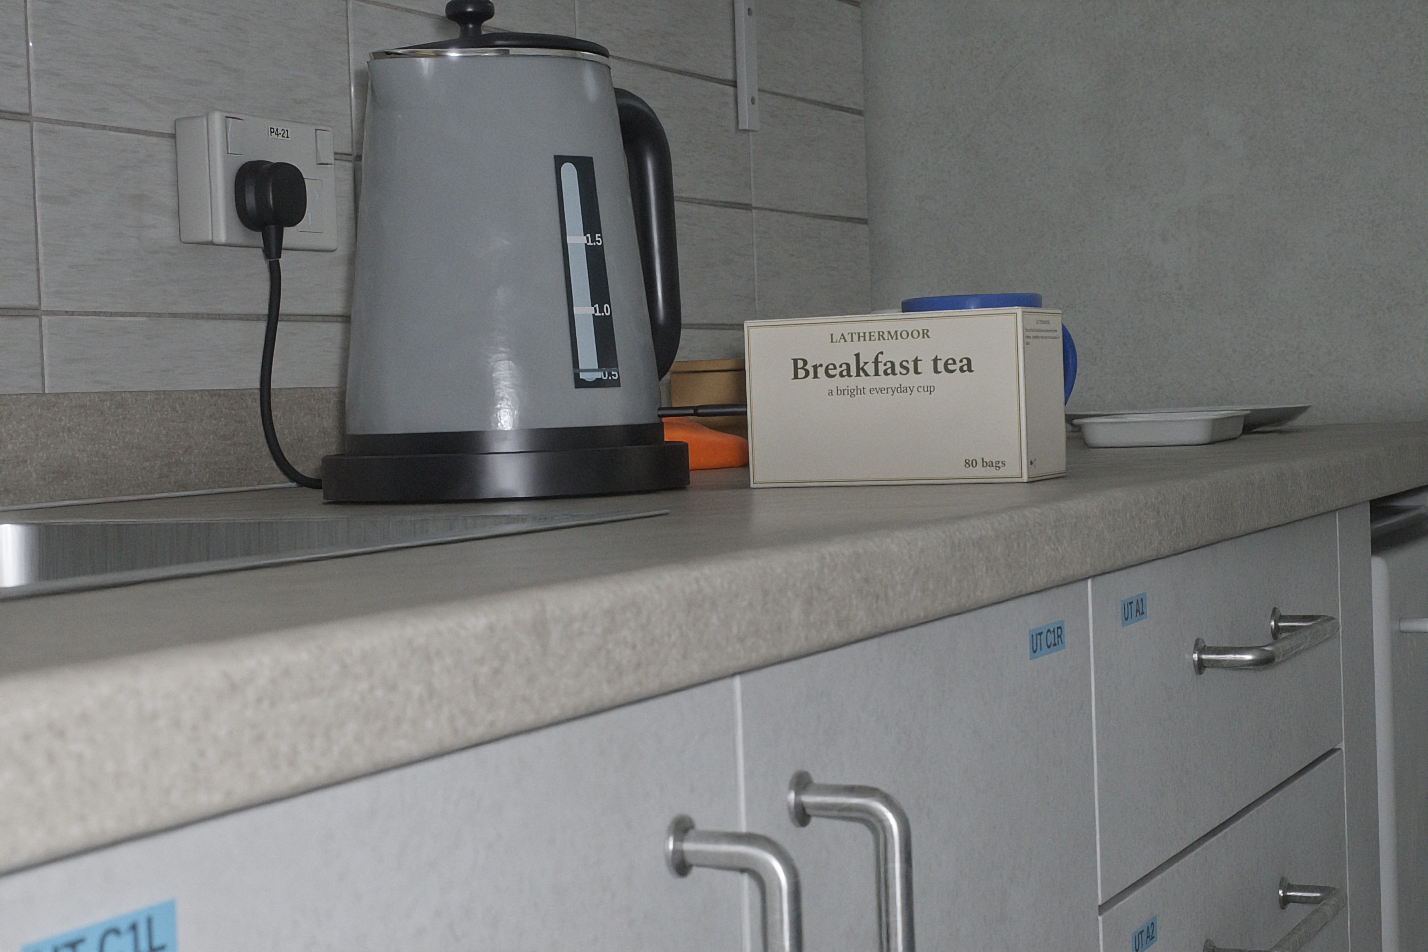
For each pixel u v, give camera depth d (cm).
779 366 118.2
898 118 235.6
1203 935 120.5
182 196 142.3
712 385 170.9
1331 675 147.7
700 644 67.0
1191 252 224.0
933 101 234.0
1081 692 103.8
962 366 114.3
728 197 209.4
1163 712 114.9
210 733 47.7
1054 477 117.3
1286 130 219.8
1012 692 95.9
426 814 58.3
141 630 52.2
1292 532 139.2
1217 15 222.0
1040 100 229.5
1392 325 216.7
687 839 69.4
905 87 235.2
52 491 130.0
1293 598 139.2
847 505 97.5
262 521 100.8
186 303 143.5
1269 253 221.0
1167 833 115.2
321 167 149.8
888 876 75.8
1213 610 123.4
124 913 48.4
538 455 114.5
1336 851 148.1
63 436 130.9
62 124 134.4
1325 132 218.3
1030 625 98.0
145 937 48.9
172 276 142.4
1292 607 138.9
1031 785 97.8
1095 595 105.8
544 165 116.8
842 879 80.5
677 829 69.4
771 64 217.7
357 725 52.2
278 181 141.5
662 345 131.5
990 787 93.5
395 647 53.6
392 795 57.0
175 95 142.9
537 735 63.0
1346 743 151.2
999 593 88.8
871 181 237.1
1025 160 230.4
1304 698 141.2
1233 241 222.3
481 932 60.4
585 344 116.9
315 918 54.2
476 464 114.3
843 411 116.9
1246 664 119.2
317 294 155.3
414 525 97.6
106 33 137.5
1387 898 162.0
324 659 51.2
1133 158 225.9
